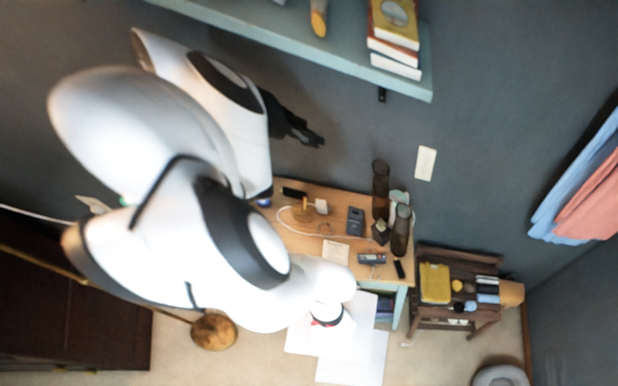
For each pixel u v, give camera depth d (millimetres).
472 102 661
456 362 1805
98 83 188
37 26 499
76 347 949
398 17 439
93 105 183
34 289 840
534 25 527
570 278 1514
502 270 1569
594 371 1363
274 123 477
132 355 1169
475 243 1277
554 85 632
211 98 350
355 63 454
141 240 214
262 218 259
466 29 529
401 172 857
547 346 1736
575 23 527
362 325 914
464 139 756
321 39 437
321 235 859
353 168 834
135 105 199
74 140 190
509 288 1542
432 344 1759
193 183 225
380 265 920
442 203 1003
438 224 1124
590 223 920
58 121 184
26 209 941
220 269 242
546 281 1728
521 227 1170
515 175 889
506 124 719
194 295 259
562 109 687
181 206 217
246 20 400
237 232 228
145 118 203
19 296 804
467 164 838
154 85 222
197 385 1308
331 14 448
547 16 516
